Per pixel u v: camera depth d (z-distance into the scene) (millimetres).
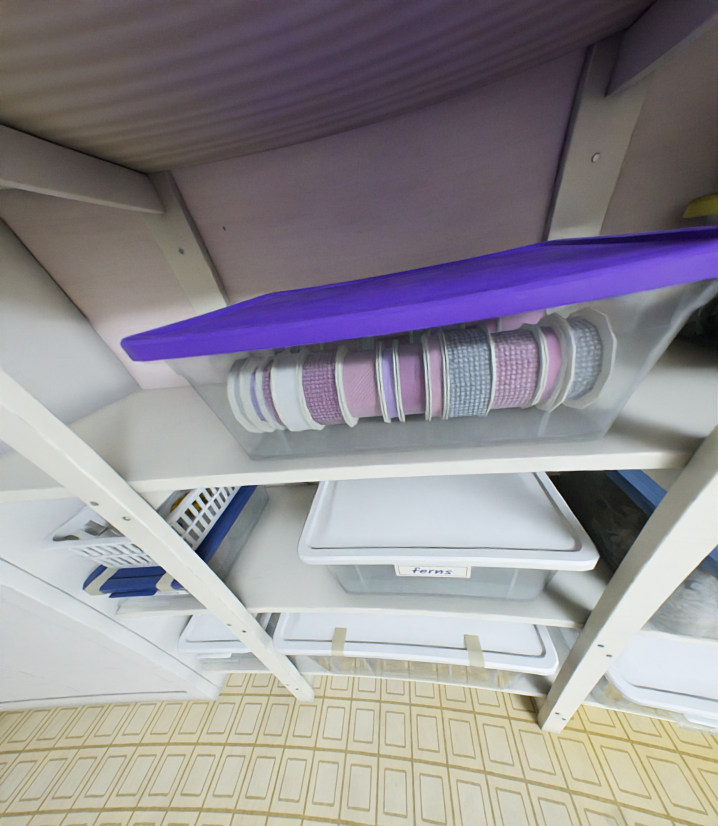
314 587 507
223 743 724
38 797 735
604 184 367
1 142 272
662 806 590
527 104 349
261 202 416
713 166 373
